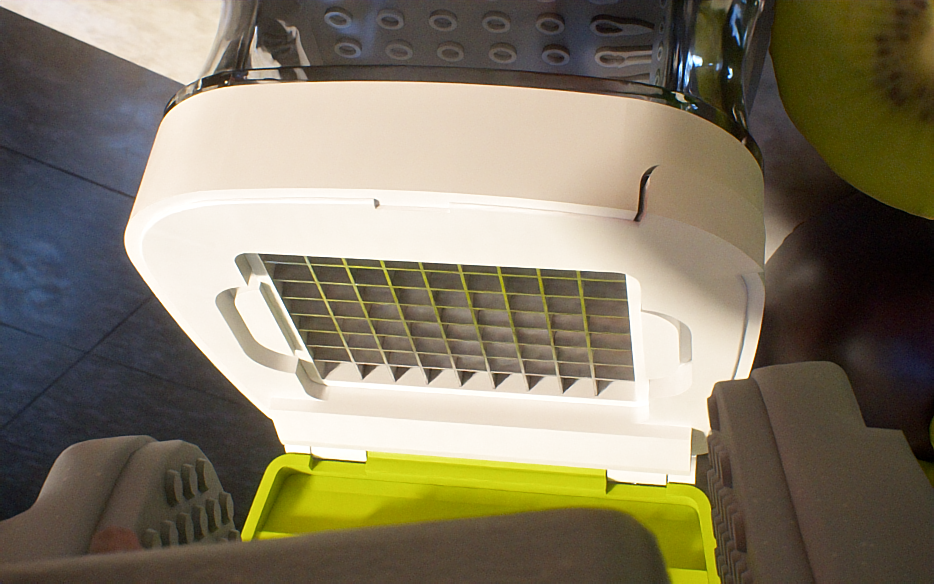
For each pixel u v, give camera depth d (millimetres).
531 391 229
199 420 2983
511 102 182
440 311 212
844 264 278
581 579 57
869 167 215
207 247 196
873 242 278
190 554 63
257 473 3209
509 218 179
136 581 62
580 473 239
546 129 180
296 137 184
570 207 176
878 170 215
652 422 226
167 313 2564
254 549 63
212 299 209
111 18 292
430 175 178
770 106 288
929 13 207
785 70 218
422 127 182
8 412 3090
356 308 216
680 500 238
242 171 184
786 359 283
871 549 102
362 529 63
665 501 239
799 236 292
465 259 189
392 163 180
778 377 124
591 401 228
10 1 291
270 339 221
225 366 231
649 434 226
